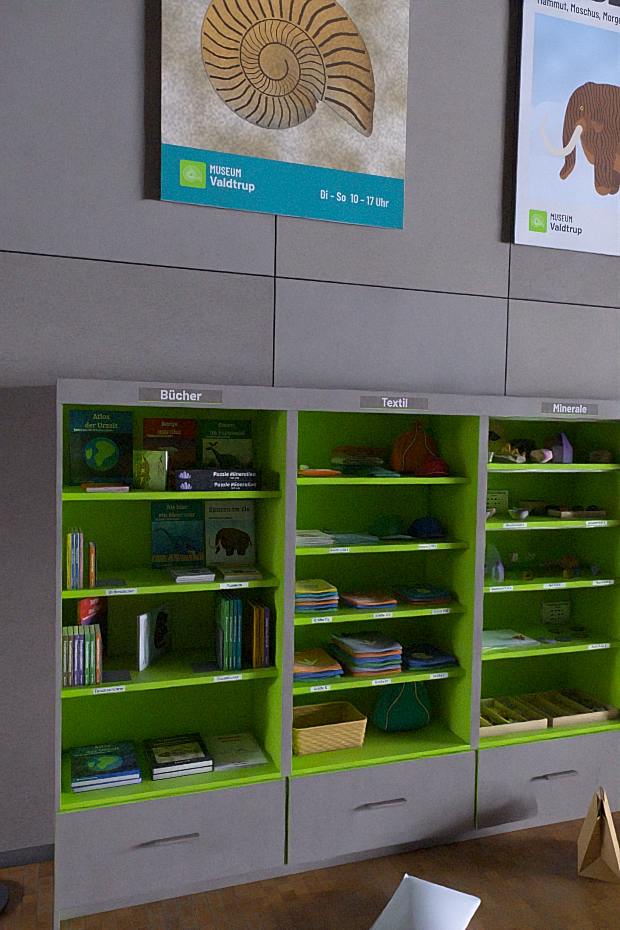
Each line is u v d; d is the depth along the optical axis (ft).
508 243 11.738
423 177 11.172
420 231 11.205
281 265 10.496
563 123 11.821
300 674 9.681
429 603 10.337
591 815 10.177
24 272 9.363
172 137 9.775
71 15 9.391
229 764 9.448
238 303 10.315
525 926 8.737
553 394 12.188
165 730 10.252
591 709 11.659
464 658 10.414
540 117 11.671
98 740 9.951
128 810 8.645
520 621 12.158
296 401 9.097
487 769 10.311
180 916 8.785
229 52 9.968
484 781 10.305
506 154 11.635
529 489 12.076
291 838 9.364
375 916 8.850
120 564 9.919
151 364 9.957
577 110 11.896
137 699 10.097
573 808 10.856
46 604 9.672
